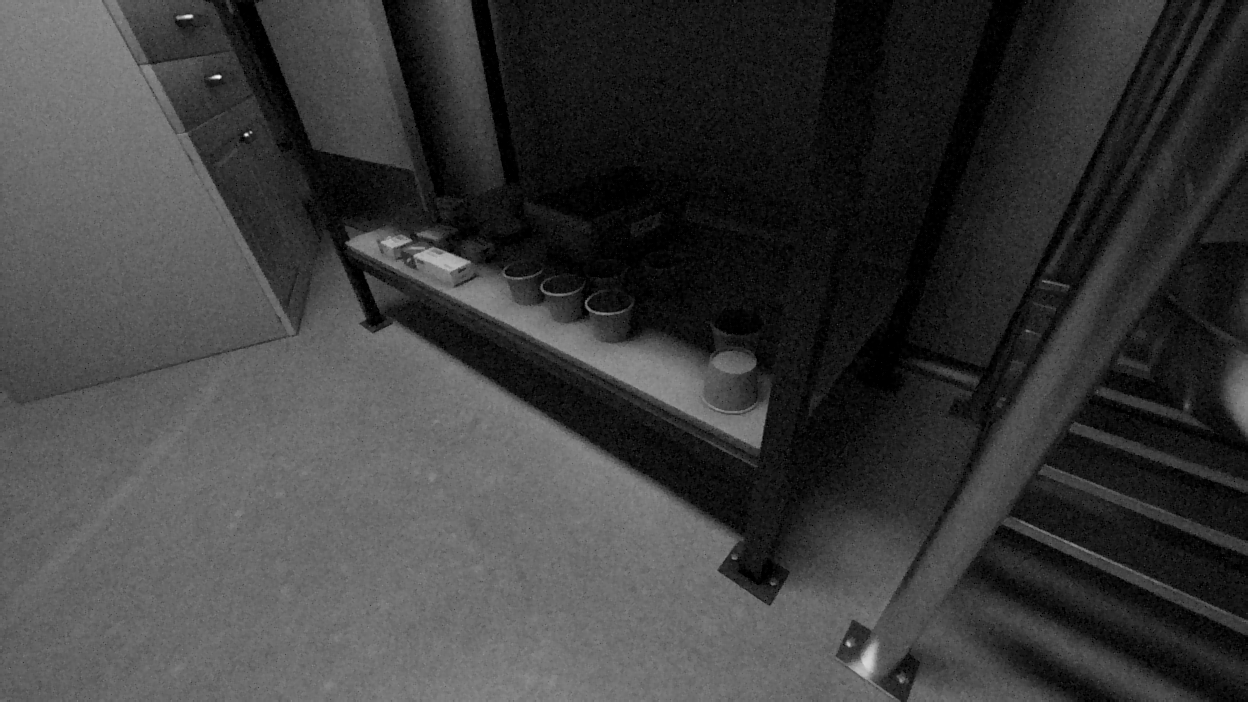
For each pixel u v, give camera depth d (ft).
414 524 2.544
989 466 1.141
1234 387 1.303
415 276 3.178
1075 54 2.130
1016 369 1.770
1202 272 1.713
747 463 1.799
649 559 2.292
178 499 2.792
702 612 2.075
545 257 3.271
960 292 2.926
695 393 2.042
